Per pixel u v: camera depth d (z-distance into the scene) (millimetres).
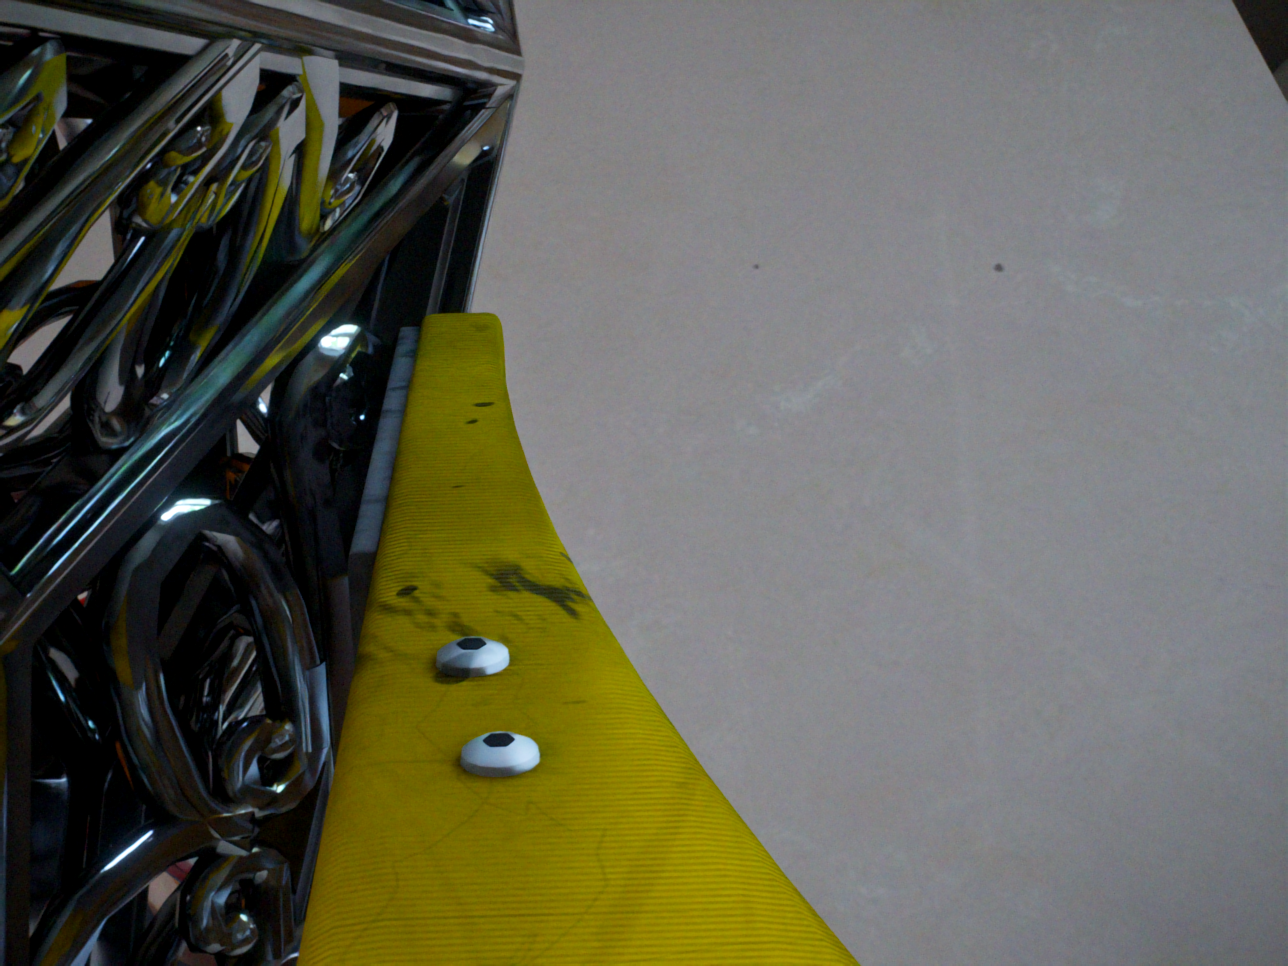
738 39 680
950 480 607
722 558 600
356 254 131
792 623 590
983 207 648
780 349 629
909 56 674
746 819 566
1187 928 547
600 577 599
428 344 134
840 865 559
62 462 117
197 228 108
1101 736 571
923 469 609
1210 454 607
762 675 583
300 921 132
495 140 141
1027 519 601
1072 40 674
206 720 150
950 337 628
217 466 201
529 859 86
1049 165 653
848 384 623
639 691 97
